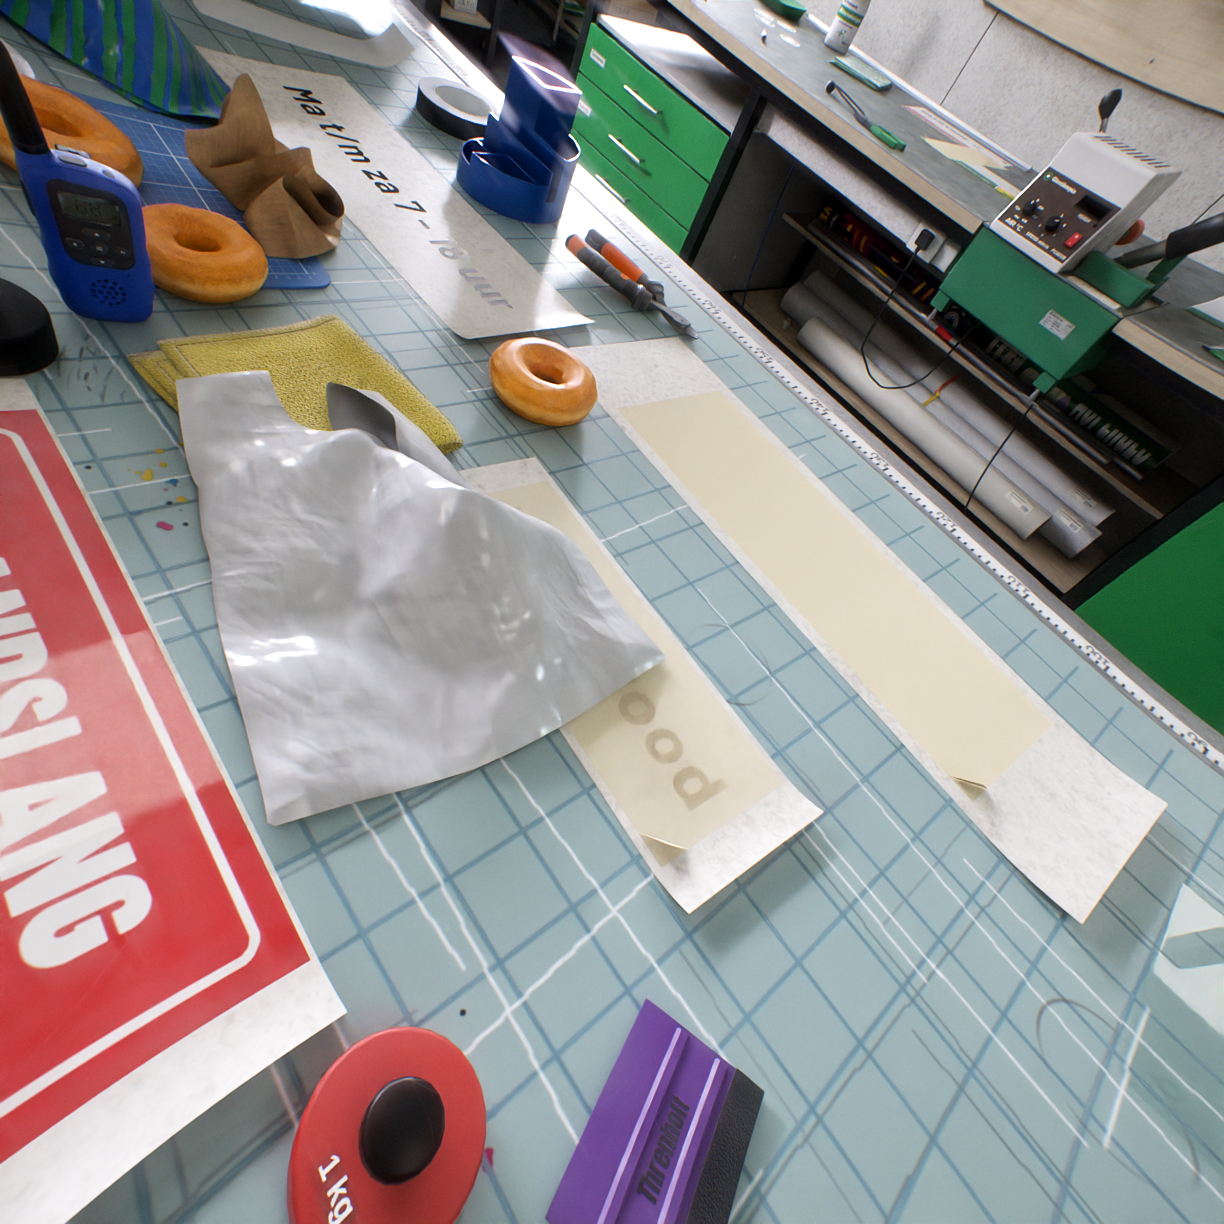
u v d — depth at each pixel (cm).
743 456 77.5
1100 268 178.0
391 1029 32.9
